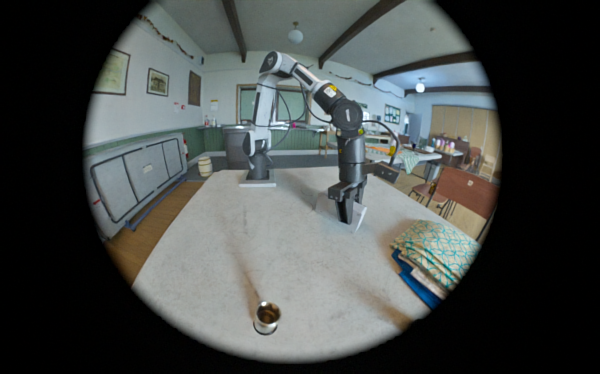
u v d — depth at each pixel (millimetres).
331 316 79
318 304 98
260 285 125
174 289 74
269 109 394
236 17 1256
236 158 1984
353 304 90
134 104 786
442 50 966
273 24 1645
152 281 65
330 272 148
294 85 3141
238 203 324
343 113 212
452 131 2618
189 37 1467
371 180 486
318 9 1214
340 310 85
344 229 243
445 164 2817
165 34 862
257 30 1795
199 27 1305
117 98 508
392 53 1924
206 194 342
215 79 2655
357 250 185
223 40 1946
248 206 316
